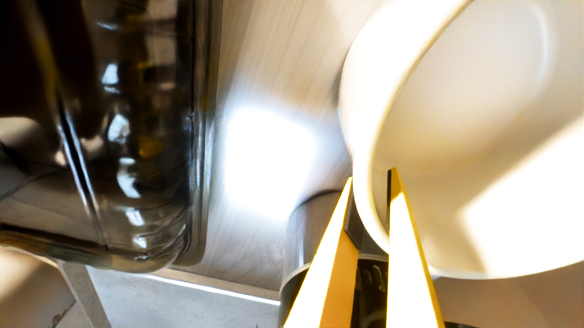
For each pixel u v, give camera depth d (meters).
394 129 0.144
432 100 0.133
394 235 0.074
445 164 0.157
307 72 0.132
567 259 0.091
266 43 0.125
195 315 0.306
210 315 0.304
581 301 0.766
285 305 0.128
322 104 0.142
